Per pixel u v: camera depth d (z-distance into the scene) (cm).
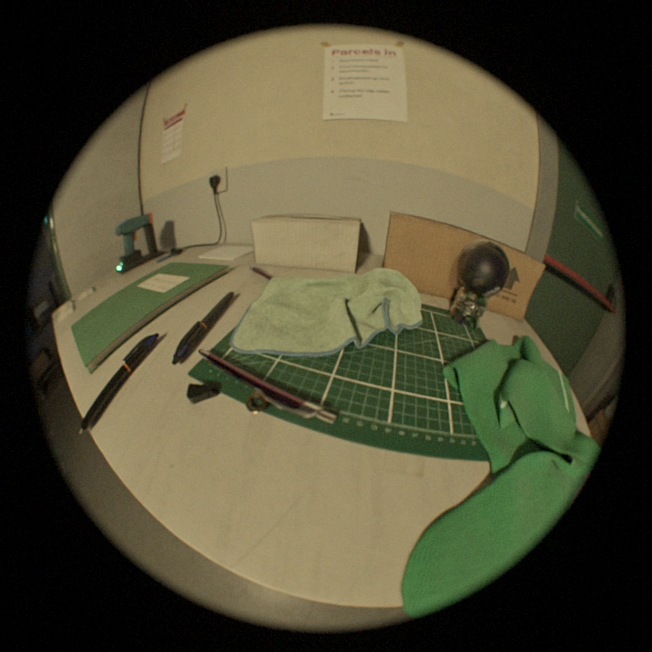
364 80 22.9
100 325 17.5
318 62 20.4
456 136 26.4
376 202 43.2
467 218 37.8
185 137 38.3
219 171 44.9
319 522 7.6
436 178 35.1
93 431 7.8
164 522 5.4
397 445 11.1
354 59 18.2
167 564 22.9
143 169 46.6
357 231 31.6
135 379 13.7
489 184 30.4
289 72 23.4
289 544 6.3
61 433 40.0
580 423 8.1
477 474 8.8
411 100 24.0
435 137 28.7
